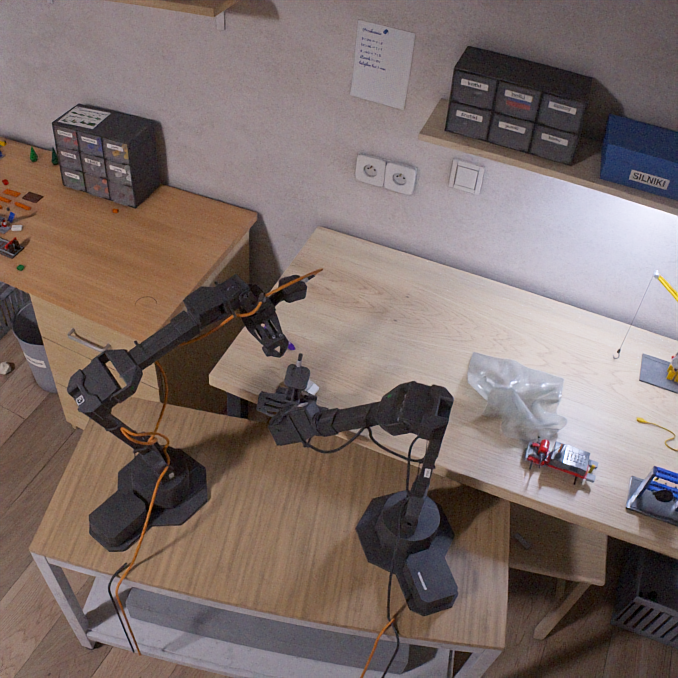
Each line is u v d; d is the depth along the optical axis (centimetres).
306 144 201.0
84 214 225.0
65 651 188.3
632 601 173.9
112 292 197.0
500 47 156.0
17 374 272.2
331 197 207.6
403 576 139.5
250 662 172.2
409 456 137.5
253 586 140.6
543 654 179.7
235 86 201.4
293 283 135.4
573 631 183.9
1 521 222.4
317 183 207.2
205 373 229.6
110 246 212.3
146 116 225.2
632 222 162.6
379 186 195.2
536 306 184.0
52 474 237.0
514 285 192.3
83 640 183.7
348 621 133.4
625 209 161.8
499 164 173.8
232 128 210.9
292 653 171.8
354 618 133.8
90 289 198.2
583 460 140.8
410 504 134.6
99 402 125.2
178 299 194.1
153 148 224.7
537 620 188.1
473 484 146.5
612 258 171.2
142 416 176.0
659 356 167.4
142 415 176.2
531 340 174.7
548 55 151.0
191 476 161.2
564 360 168.9
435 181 186.6
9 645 189.1
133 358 130.4
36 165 248.3
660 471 131.1
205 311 132.3
